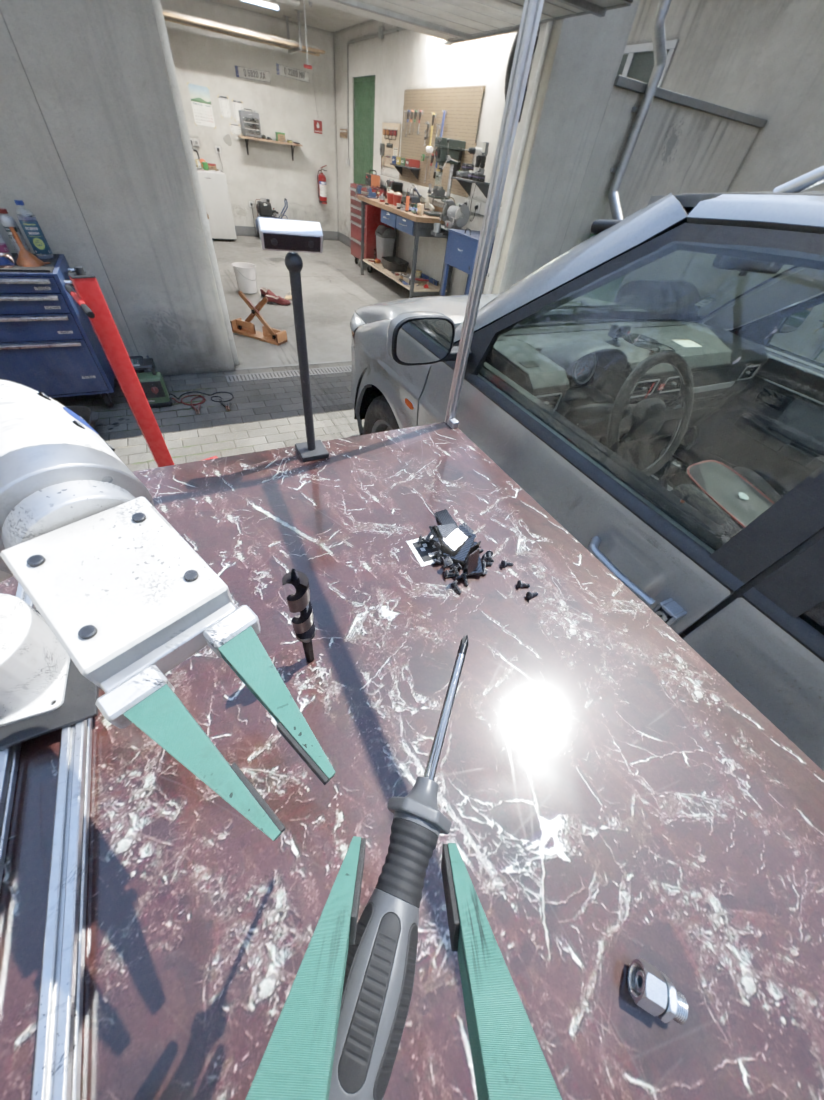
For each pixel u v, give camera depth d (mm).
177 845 362
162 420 2514
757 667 631
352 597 580
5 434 180
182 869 351
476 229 4294
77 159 2063
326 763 154
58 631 150
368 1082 104
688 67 4040
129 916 327
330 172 6874
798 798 449
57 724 398
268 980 310
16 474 169
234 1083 275
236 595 560
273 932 329
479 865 375
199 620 177
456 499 773
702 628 693
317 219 7258
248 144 6200
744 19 3604
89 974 303
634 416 1122
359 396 1915
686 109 3274
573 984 327
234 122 5973
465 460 876
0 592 524
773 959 351
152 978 305
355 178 6429
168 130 2130
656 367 1357
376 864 368
